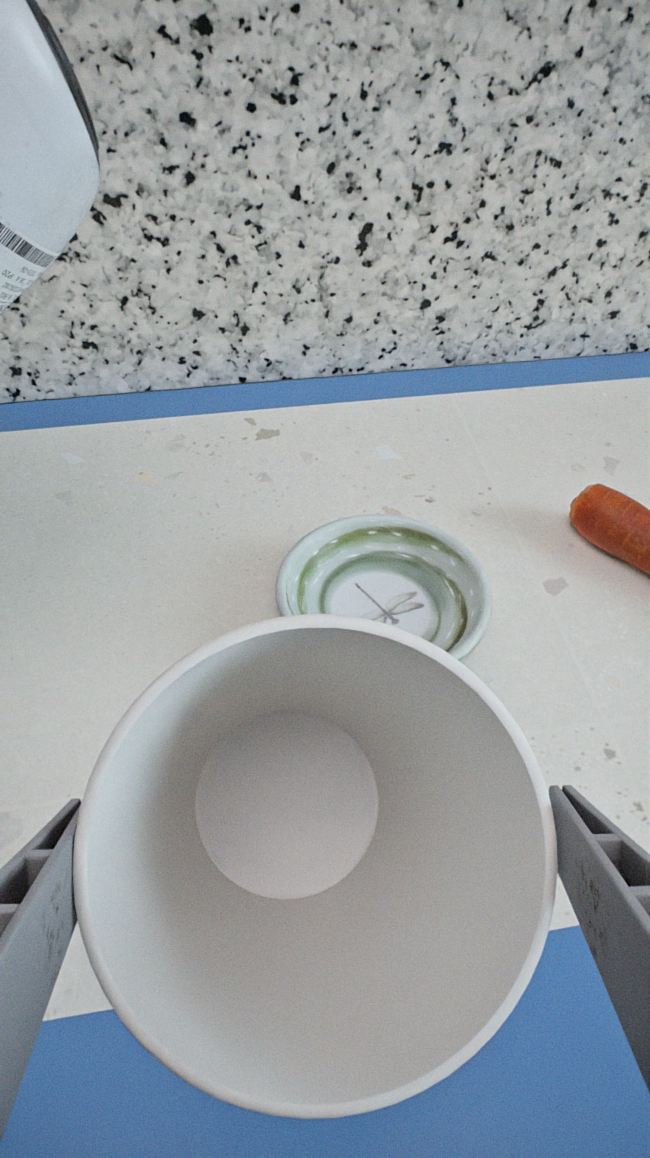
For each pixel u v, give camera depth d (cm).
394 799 22.3
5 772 32.9
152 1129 25.2
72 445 46.5
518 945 13.9
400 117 41.1
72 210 20.9
